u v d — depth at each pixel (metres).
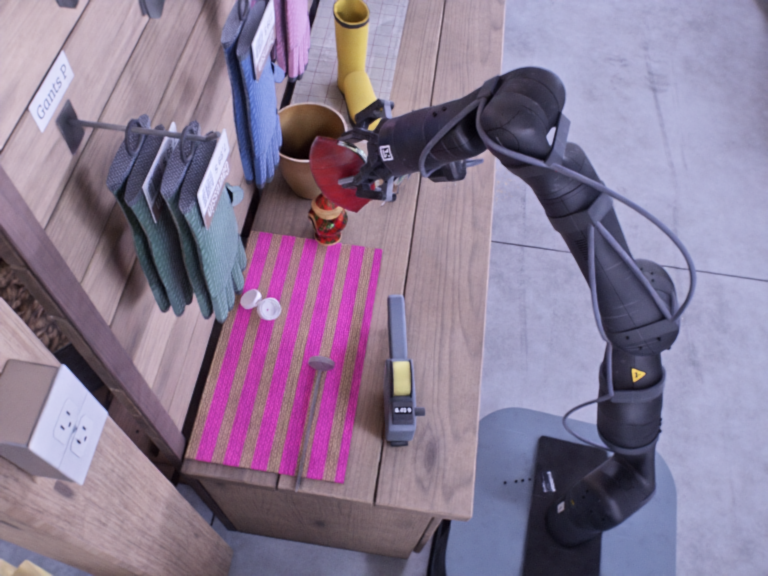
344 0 1.342
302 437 1.084
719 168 2.278
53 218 0.590
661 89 2.469
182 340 1.005
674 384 1.855
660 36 2.627
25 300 1.171
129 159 0.598
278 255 1.263
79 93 0.601
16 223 0.523
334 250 1.273
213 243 0.656
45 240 0.570
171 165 0.596
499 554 1.325
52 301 0.610
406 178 1.332
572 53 2.551
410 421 0.996
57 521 0.655
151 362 0.887
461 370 1.160
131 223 0.635
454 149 0.750
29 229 0.542
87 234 0.657
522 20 2.640
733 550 1.628
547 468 1.408
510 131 0.660
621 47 2.582
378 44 1.584
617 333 0.808
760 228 2.151
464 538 1.338
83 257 0.655
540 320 1.943
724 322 1.964
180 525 1.097
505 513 1.367
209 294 0.731
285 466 1.059
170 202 0.592
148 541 0.944
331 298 1.219
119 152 0.602
